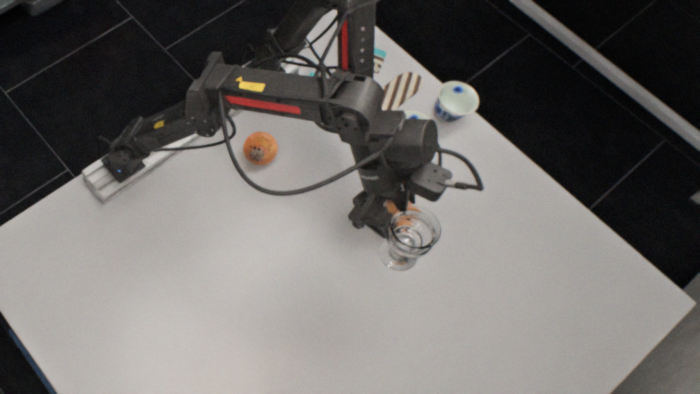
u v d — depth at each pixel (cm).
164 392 128.4
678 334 184.0
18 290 136.9
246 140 147.4
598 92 251.7
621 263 141.5
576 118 246.4
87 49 256.9
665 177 236.1
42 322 134.1
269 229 143.7
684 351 171.5
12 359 204.7
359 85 92.4
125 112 244.6
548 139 242.3
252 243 142.3
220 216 144.9
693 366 160.4
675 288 139.2
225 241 142.4
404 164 106.1
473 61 257.2
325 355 132.0
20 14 264.0
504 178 150.1
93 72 252.2
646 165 238.1
